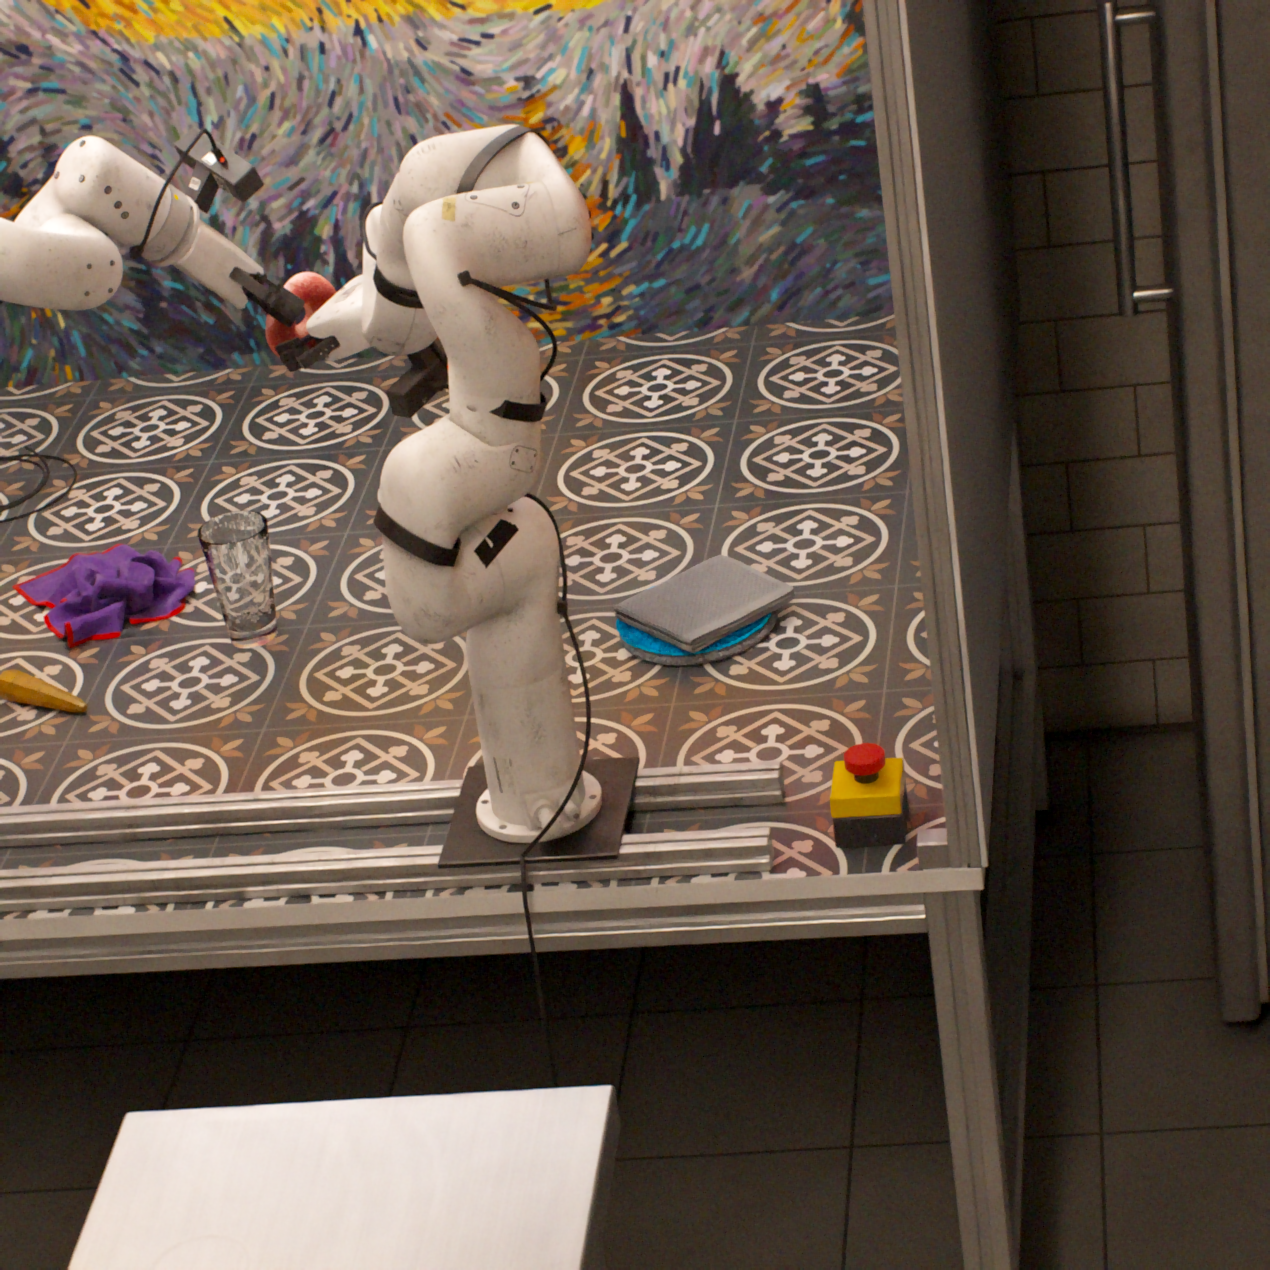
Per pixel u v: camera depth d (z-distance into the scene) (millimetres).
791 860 3234
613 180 4302
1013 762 4306
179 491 4177
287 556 3973
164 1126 2643
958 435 3118
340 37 4262
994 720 3380
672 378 4260
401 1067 4299
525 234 3025
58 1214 4131
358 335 3515
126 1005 4517
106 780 3565
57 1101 4343
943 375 2981
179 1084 4337
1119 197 3633
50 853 3448
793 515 3875
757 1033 4251
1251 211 3589
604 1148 2541
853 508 3868
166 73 4314
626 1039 4281
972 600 3174
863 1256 3841
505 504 3102
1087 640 4715
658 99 4245
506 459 3073
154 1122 2650
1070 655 4728
